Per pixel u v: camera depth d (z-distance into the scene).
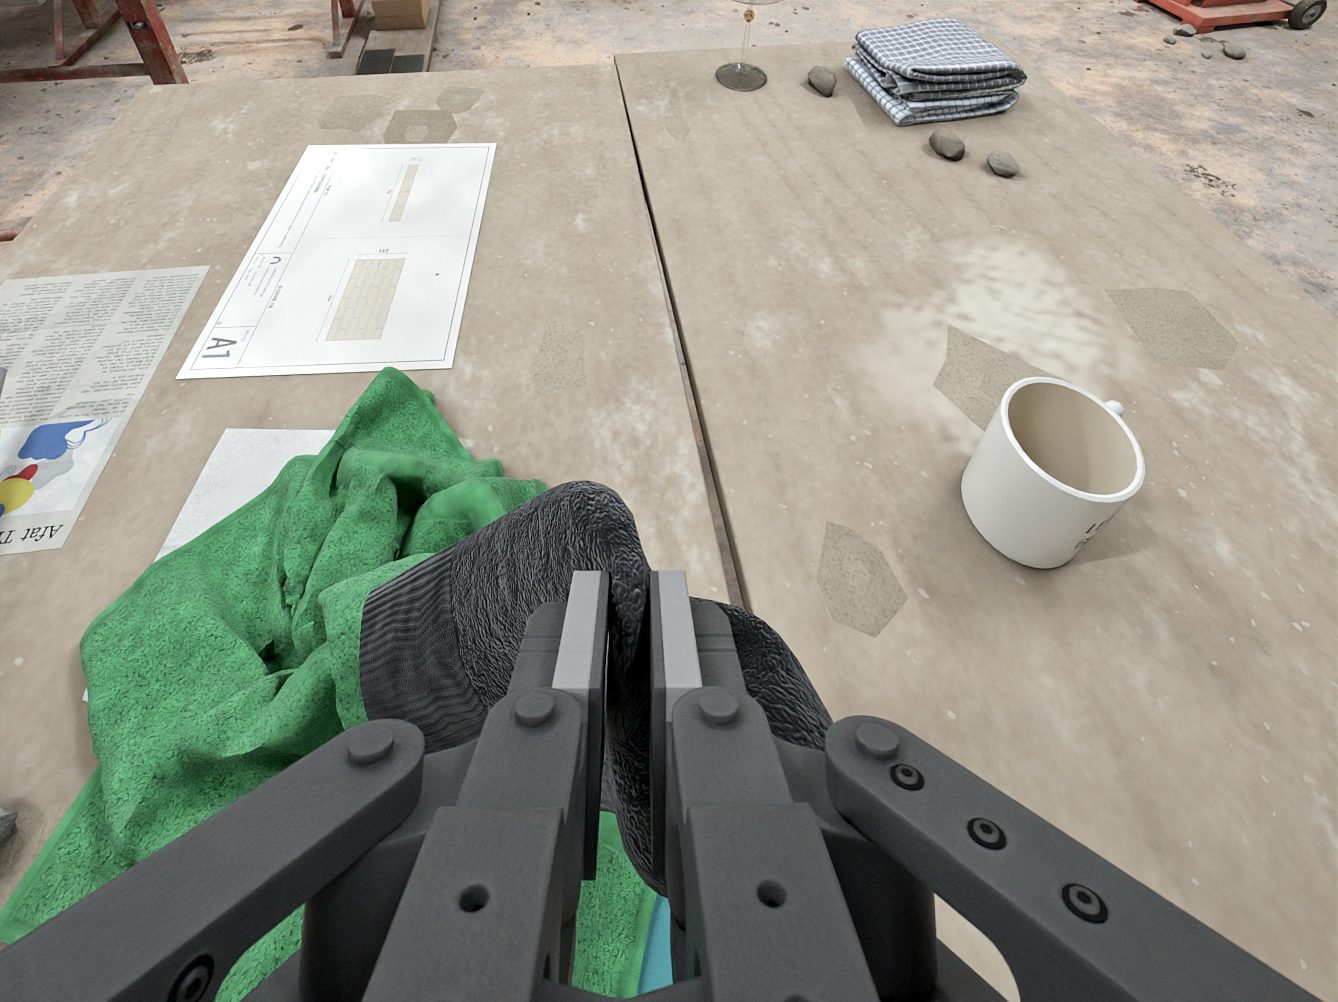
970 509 0.459
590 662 0.098
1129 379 0.558
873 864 0.073
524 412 0.514
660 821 0.090
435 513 0.412
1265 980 0.055
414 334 0.566
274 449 0.482
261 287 0.600
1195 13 2.769
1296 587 0.436
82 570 0.418
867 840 0.074
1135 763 0.363
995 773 0.358
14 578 0.413
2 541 0.429
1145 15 2.908
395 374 0.490
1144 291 0.637
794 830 0.063
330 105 0.833
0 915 0.303
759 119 0.845
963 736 0.370
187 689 0.356
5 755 0.349
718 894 0.057
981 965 0.305
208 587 0.399
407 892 0.057
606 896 0.309
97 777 0.340
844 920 0.055
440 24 2.594
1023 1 2.978
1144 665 0.399
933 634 0.408
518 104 0.851
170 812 0.317
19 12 2.542
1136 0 3.014
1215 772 0.362
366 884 0.071
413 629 0.177
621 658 0.113
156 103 0.823
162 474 0.467
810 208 0.714
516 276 0.623
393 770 0.076
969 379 0.552
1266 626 0.418
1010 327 0.597
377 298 0.595
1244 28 2.841
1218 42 2.725
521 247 0.653
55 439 0.483
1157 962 0.057
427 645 0.172
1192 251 0.684
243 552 0.424
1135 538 0.457
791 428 0.512
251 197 0.695
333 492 0.437
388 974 0.050
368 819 0.072
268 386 0.523
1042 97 0.913
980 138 0.830
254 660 0.365
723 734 0.082
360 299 0.593
